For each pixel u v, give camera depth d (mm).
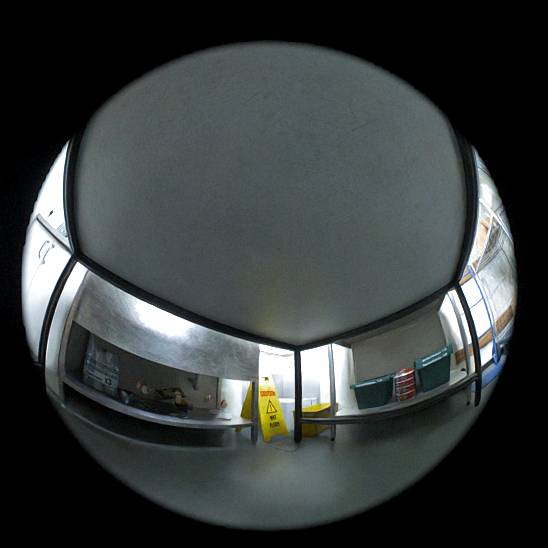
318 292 566
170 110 105
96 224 268
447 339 663
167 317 764
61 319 259
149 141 148
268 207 311
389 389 746
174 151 186
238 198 292
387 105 72
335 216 318
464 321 576
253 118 155
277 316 730
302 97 113
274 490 194
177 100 90
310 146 197
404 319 996
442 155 92
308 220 333
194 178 245
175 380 1066
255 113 146
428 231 292
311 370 1696
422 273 449
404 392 564
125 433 287
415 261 402
